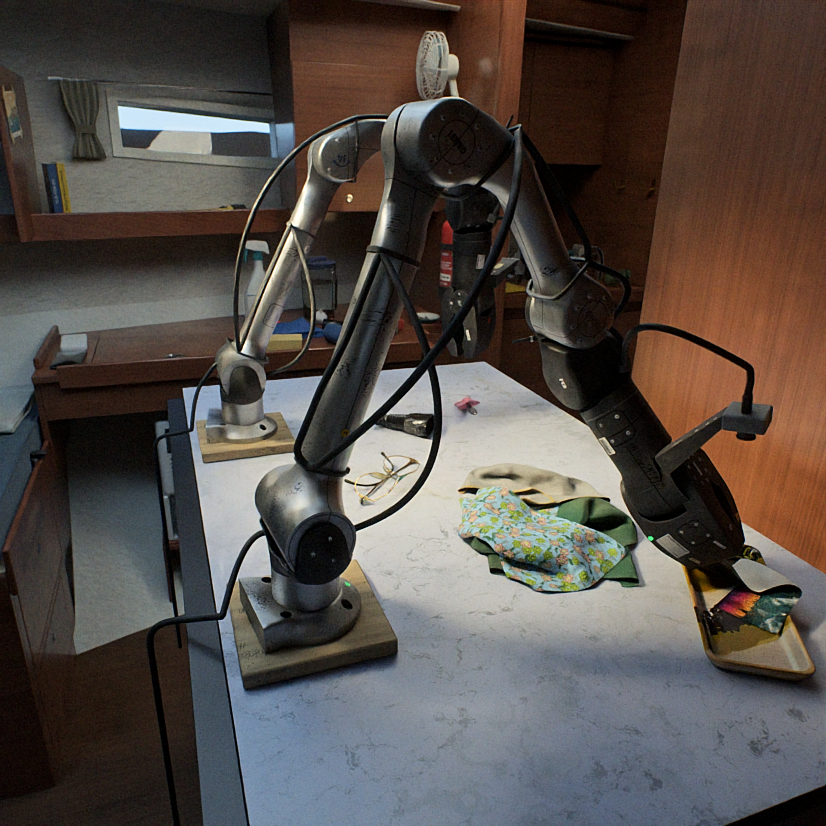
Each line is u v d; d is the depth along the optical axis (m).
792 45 0.881
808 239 0.888
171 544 1.954
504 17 1.704
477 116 0.525
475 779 0.500
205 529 0.824
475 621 0.672
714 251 1.043
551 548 0.743
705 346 0.580
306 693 0.576
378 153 2.120
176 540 1.959
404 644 0.637
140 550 2.036
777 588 0.704
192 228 2.040
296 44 1.949
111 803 1.429
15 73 1.791
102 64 2.022
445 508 0.887
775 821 0.495
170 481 1.903
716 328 1.055
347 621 0.626
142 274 2.150
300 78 1.969
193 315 2.255
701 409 1.104
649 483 0.687
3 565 1.279
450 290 1.113
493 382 1.395
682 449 0.647
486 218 1.066
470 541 0.806
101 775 1.493
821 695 0.588
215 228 2.079
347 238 2.530
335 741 0.530
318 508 0.570
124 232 1.937
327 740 0.531
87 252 2.048
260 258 2.156
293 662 0.587
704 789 0.497
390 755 0.519
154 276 2.172
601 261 2.438
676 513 0.703
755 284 0.976
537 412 1.234
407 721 0.550
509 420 1.193
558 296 0.627
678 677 0.605
